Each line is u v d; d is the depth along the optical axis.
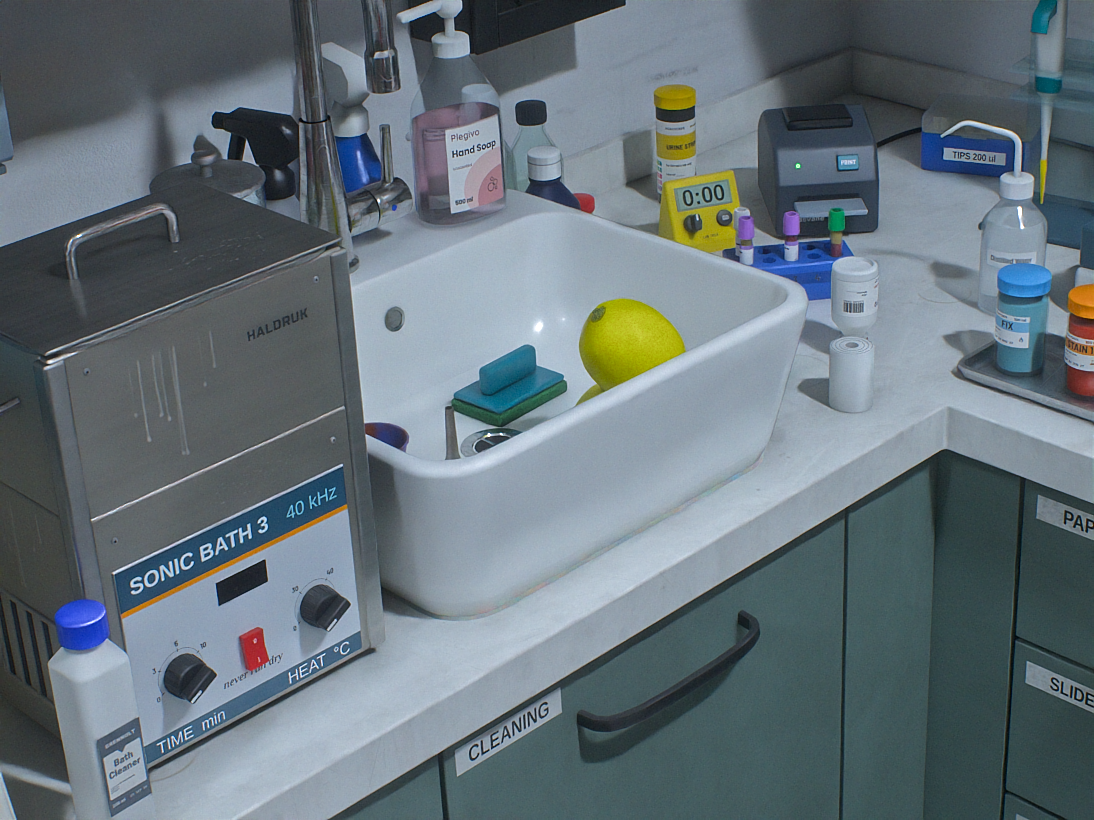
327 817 1.454
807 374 1.935
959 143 2.349
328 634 1.504
